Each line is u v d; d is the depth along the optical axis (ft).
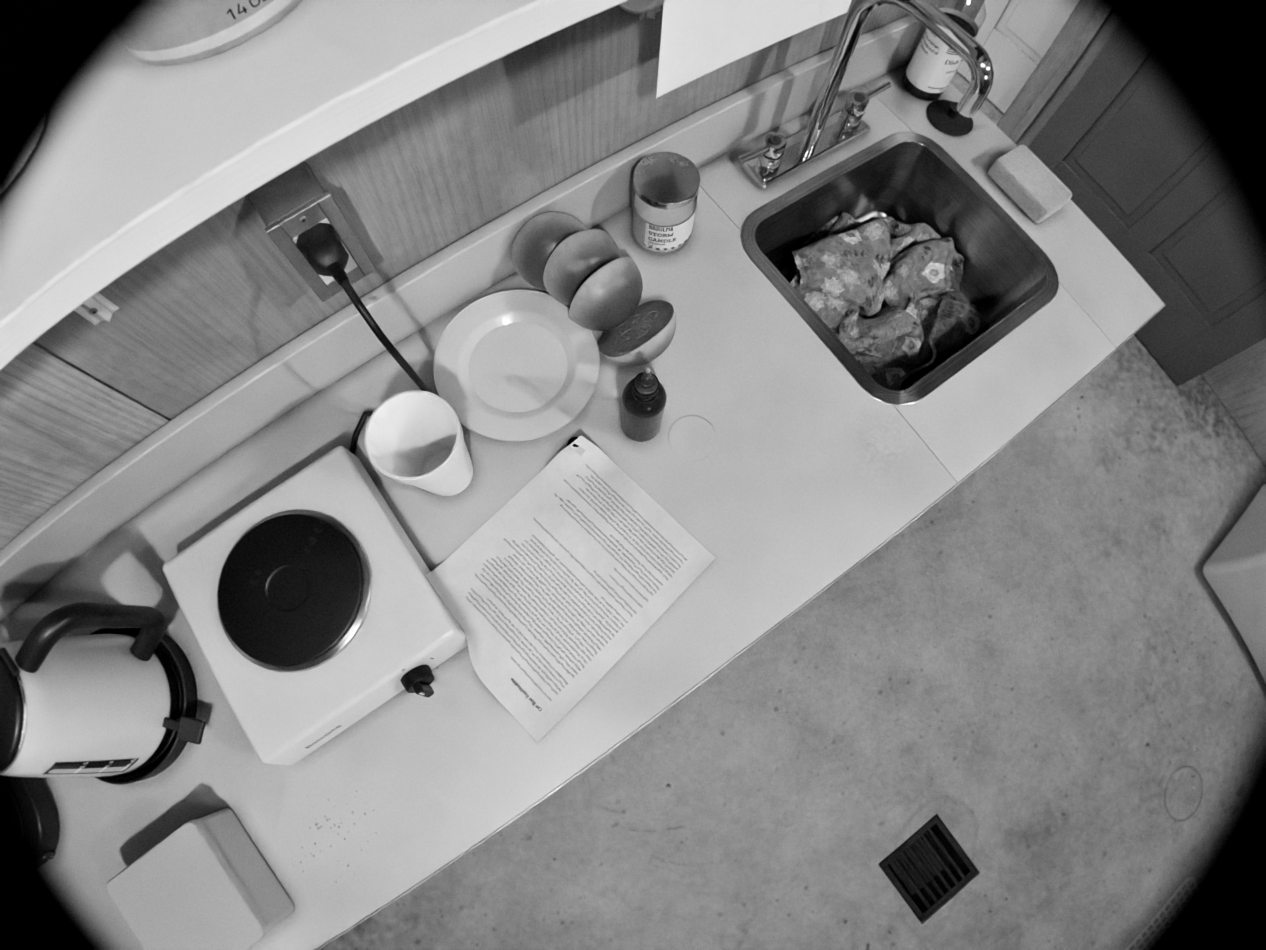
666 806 4.729
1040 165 2.586
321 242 1.540
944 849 4.666
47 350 1.485
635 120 2.229
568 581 2.203
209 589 1.974
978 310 3.025
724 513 2.278
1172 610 5.156
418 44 0.739
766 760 4.825
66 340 1.496
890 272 2.880
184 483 2.268
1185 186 4.461
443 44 0.741
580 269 2.185
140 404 1.885
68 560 2.145
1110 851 4.637
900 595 5.161
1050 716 4.924
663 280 2.510
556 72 1.816
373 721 2.077
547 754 2.064
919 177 2.865
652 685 2.125
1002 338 2.481
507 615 2.172
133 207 0.675
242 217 1.577
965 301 3.052
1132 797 4.749
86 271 0.676
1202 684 4.988
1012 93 6.229
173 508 2.243
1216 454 5.548
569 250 2.166
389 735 2.067
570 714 2.097
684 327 2.460
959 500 5.373
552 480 2.294
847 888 4.588
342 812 2.000
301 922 1.904
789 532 2.265
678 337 2.449
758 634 2.173
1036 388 2.430
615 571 2.215
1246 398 5.370
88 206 0.677
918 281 2.970
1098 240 2.629
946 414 2.391
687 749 4.837
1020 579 5.209
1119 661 5.041
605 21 1.744
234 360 2.010
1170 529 5.345
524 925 4.489
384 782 2.029
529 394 2.361
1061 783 4.787
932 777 4.802
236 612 1.919
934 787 4.782
